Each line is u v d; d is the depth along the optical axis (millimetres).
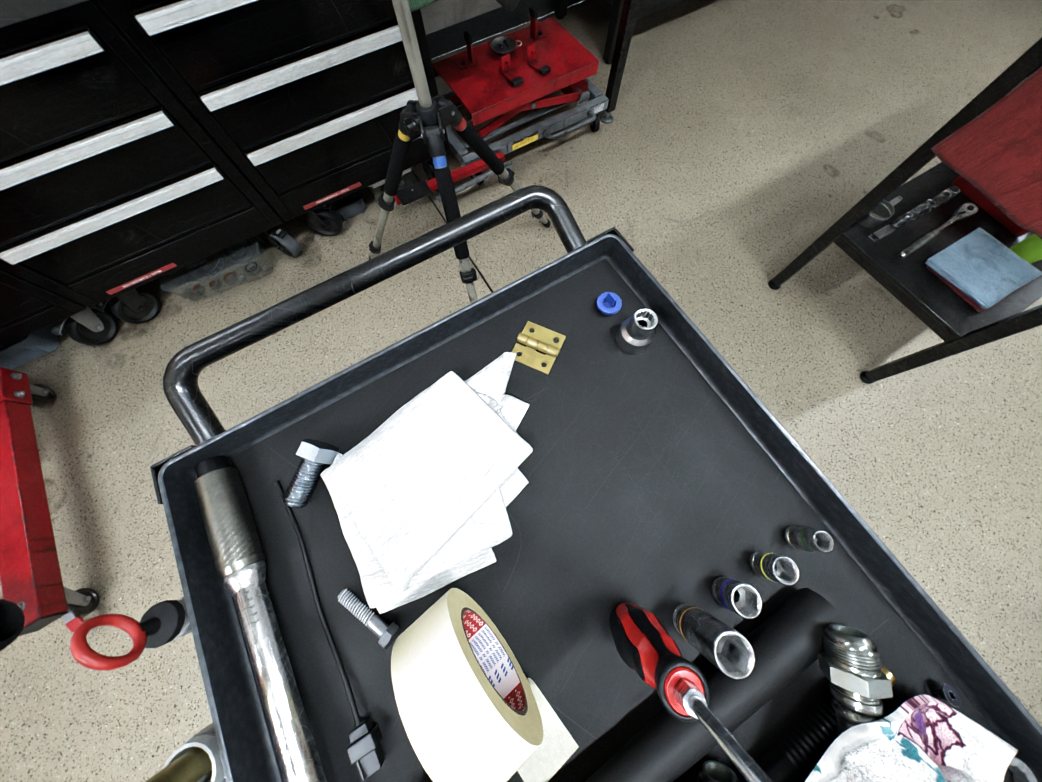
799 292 1300
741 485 294
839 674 215
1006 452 1094
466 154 1402
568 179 1509
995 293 910
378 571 271
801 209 1430
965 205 1008
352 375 313
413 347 328
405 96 1098
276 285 1356
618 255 358
